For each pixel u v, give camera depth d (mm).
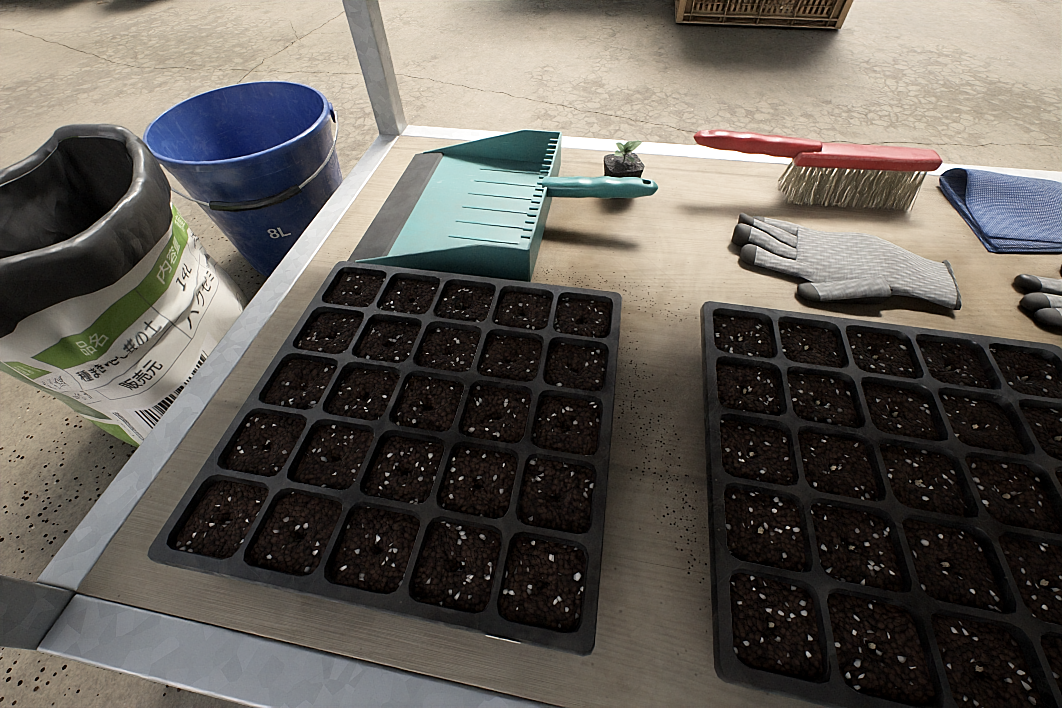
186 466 373
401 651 291
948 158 994
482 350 379
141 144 516
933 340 380
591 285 492
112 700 439
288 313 476
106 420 543
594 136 1087
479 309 413
